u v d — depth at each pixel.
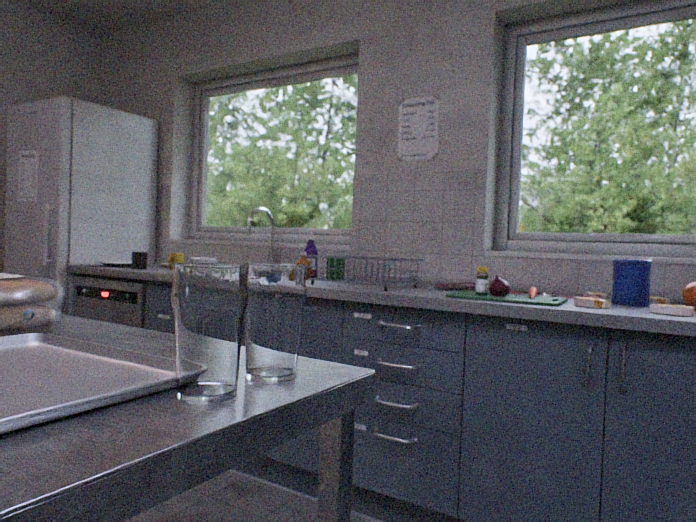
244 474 2.398
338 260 2.152
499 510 1.726
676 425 1.468
